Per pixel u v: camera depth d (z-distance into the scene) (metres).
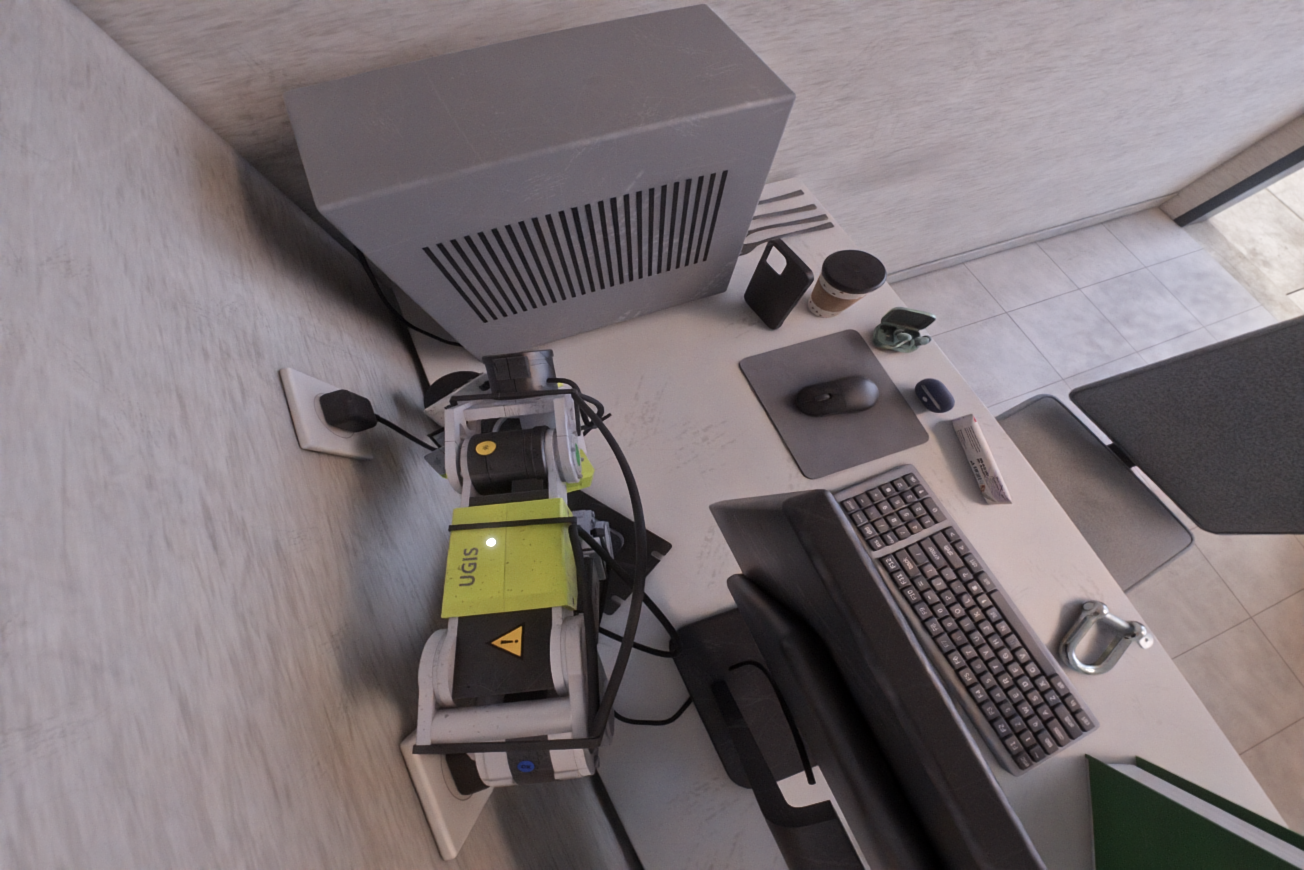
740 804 0.487
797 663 0.220
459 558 0.258
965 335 1.491
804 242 0.732
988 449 0.581
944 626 0.528
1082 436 0.905
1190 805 0.409
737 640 0.530
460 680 0.219
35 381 0.175
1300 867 0.322
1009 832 0.144
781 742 0.495
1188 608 1.218
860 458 0.614
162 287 0.266
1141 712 0.517
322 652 0.250
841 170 0.823
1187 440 0.767
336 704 0.240
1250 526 0.756
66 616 0.149
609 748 0.504
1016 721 0.494
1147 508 0.859
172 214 0.304
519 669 0.222
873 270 0.586
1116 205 1.547
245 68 0.371
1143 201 1.601
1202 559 1.262
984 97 0.738
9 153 0.205
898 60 0.603
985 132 0.844
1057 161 1.062
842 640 0.186
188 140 0.363
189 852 0.145
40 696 0.132
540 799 0.381
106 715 0.145
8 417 0.161
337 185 0.315
